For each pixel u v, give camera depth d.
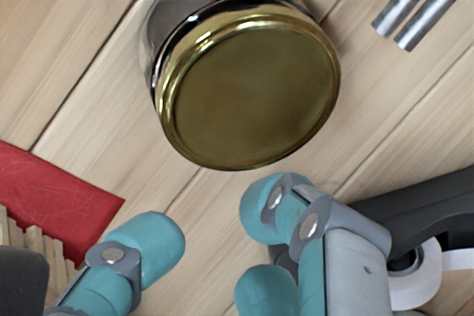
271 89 0.365
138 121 0.427
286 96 0.369
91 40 0.389
